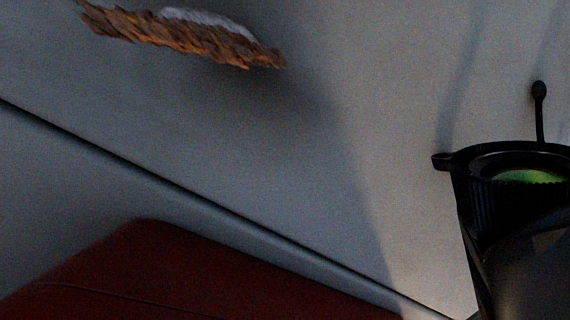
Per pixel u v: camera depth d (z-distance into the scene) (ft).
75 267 0.278
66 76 0.268
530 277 0.167
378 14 0.334
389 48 0.360
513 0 0.383
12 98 0.264
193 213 0.391
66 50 0.259
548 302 0.206
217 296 0.375
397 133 0.436
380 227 0.541
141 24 0.186
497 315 0.212
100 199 0.339
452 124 0.464
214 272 0.392
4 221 0.316
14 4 0.233
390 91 0.393
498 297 0.191
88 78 0.275
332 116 0.384
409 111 0.422
